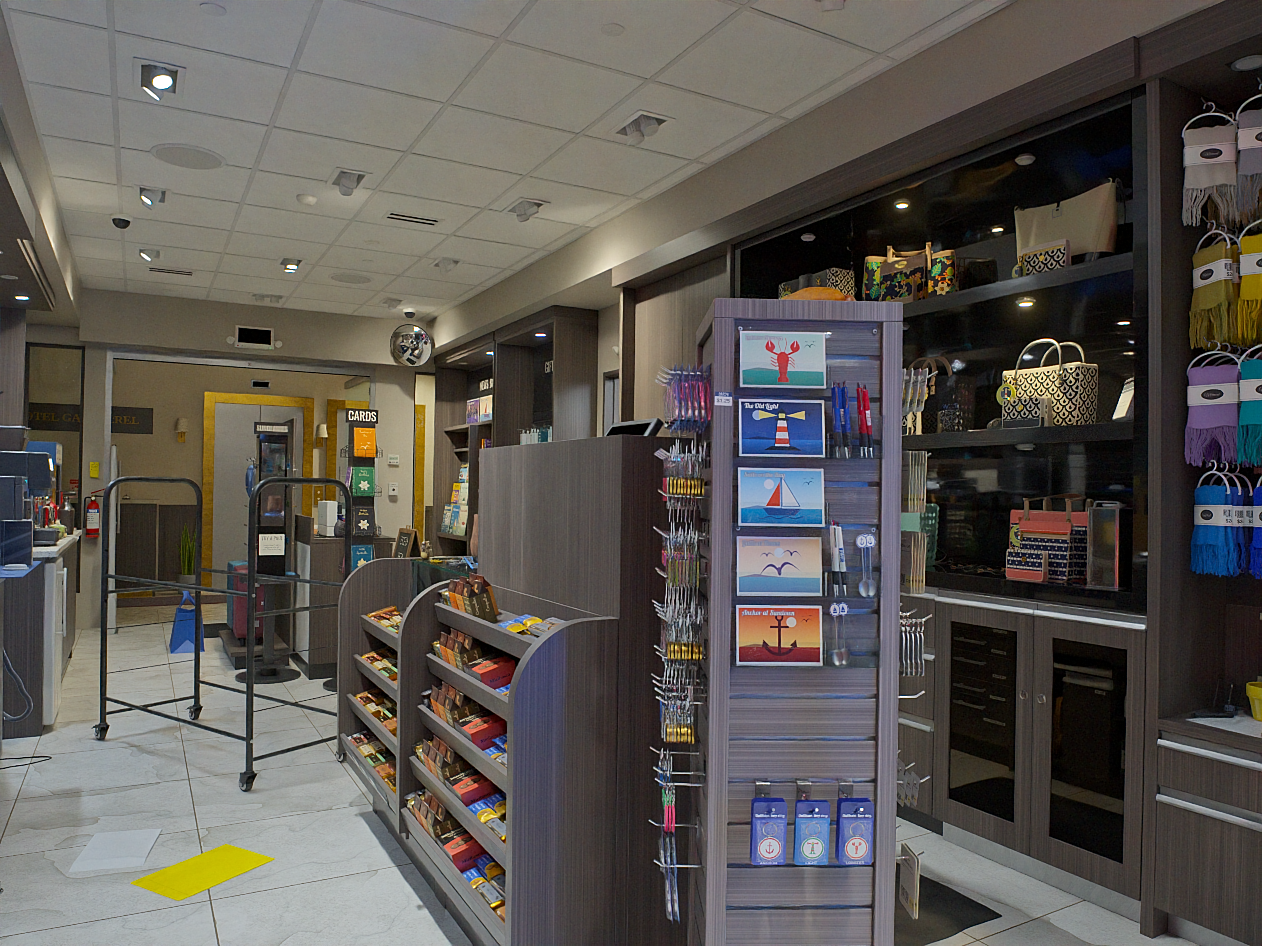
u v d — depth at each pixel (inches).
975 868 113.17
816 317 61.80
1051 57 105.27
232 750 159.38
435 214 201.85
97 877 105.99
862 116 133.43
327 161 169.18
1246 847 86.52
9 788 136.01
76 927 93.65
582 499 80.94
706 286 179.15
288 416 420.04
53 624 167.78
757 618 61.32
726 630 61.37
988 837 113.54
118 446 385.51
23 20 116.53
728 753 61.32
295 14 115.75
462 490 334.62
